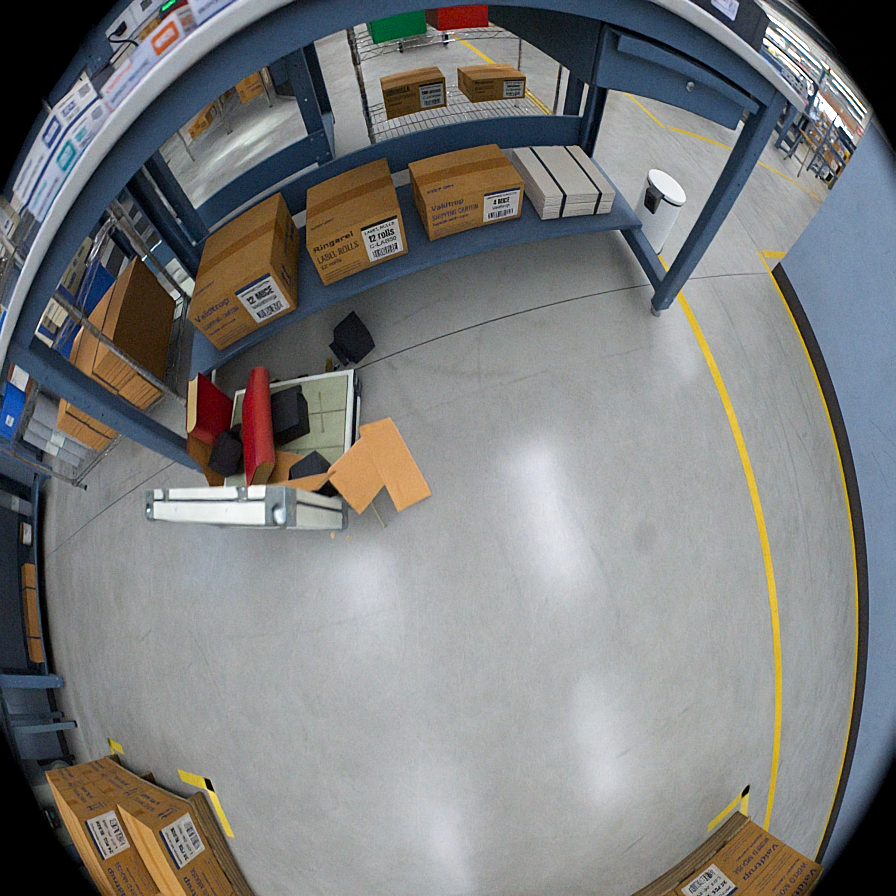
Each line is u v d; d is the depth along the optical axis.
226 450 0.746
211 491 0.498
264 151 1.454
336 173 0.902
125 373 0.713
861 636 0.495
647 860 0.531
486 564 0.838
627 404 0.919
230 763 0.691
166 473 0.950
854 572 0.635
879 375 0.424
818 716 0.502
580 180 0.864
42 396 0.499
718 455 0.863
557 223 0.922
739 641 0.708
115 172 0.146
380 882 0.587
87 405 0.375
